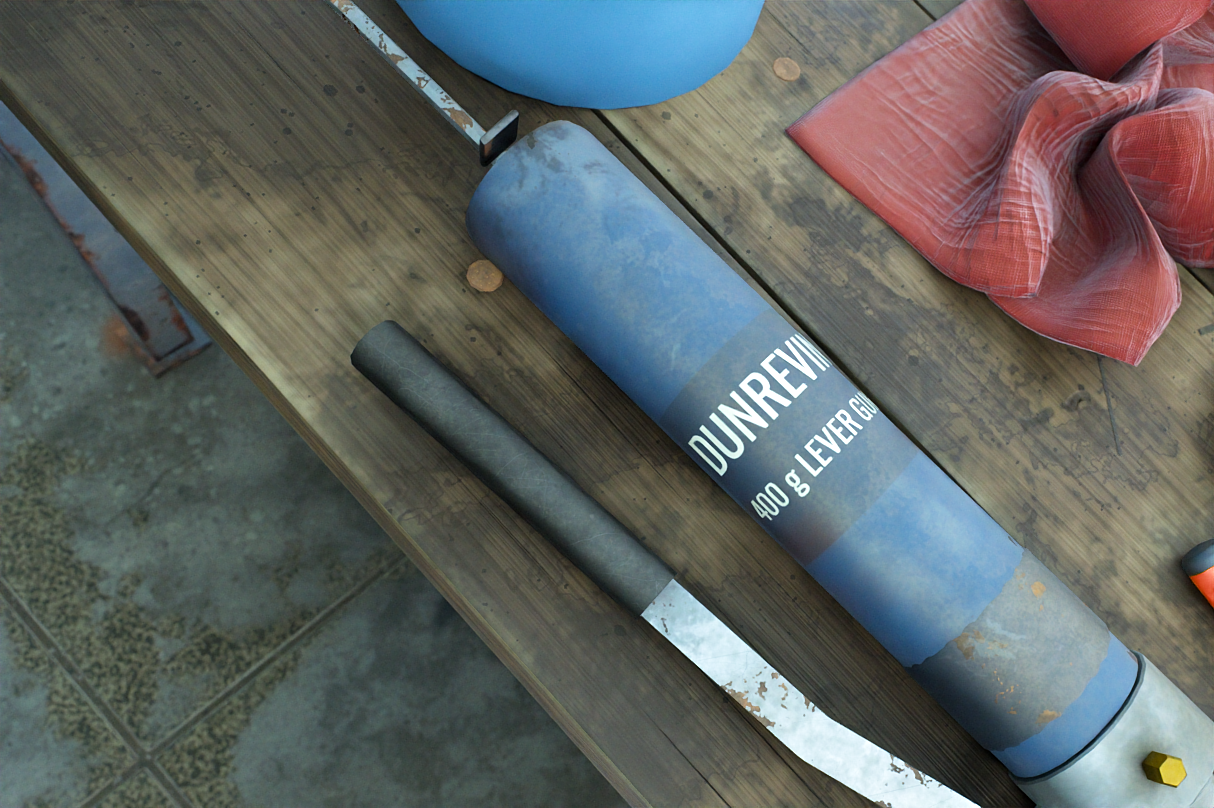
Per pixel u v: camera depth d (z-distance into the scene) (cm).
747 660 33.3
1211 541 39.4
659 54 38.9
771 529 33.8
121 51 37.1
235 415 117.8
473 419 33.4
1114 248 43.1
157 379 117.0
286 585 112.9
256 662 109.6
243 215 36.1
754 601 35.9
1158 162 41.7
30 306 116.3
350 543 116.1
